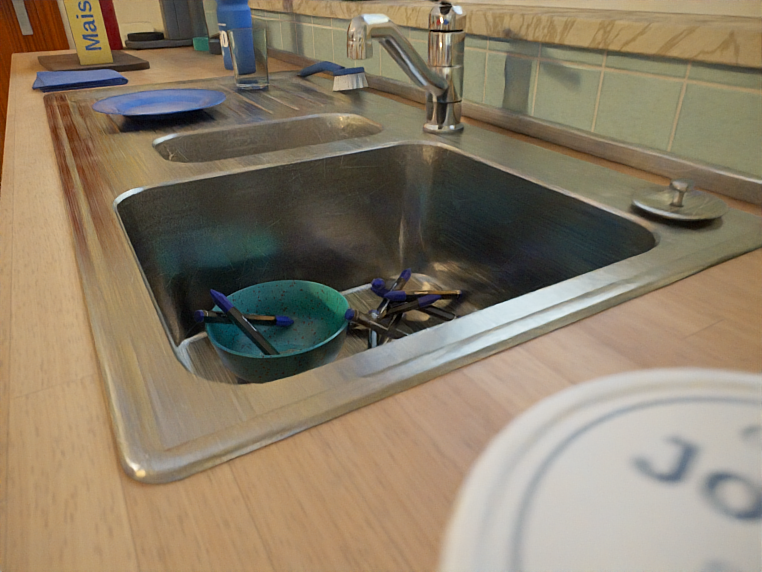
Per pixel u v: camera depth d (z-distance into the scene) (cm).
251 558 20.1
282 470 23.7
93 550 20.5
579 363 29.8
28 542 20.8
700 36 49.9
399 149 68.9
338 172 65.9
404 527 21.1
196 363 59.8
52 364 30.5
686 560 7.0
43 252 43.0
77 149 67.8
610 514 7.6
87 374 29.6
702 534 7.3
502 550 7.1
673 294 36.0
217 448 24.2
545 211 55.2
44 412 27.1
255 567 19.8
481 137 69.9
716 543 7.2
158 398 27.4
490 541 7.3
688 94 53.7
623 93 59.8
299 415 26.0
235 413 26.4
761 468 8.2
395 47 56.1
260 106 90.7
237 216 61.7
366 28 50.1
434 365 29.2
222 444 24.4
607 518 7.5
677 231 43.9
